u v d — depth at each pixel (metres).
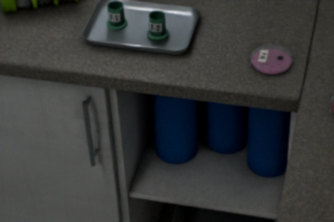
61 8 2.024
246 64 1.842
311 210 1.531
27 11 2.021
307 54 1.858
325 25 1.932
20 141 2.076
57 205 2.202
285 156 2.134
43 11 2.018
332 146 1.648
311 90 1.771
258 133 2.082
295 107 1.769
